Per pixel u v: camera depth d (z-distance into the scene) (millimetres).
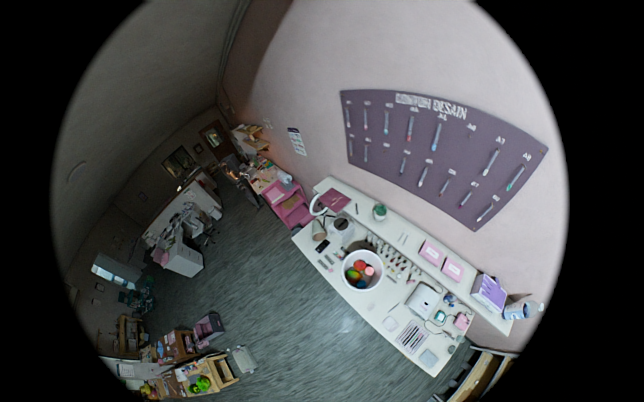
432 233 546
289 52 472
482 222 259
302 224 2185
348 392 548
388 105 371
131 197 2914
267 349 1086
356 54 303
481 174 214
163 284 2040
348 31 238
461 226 368
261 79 845
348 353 913
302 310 1402
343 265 784
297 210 2451
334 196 930
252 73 859
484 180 211
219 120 4439
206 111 3875
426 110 273
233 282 1857
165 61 358
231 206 3263
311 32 312
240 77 1066
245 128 1824
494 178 175
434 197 434
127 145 939
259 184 2135
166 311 1510
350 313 1243
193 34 299
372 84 362
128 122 578
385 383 515
